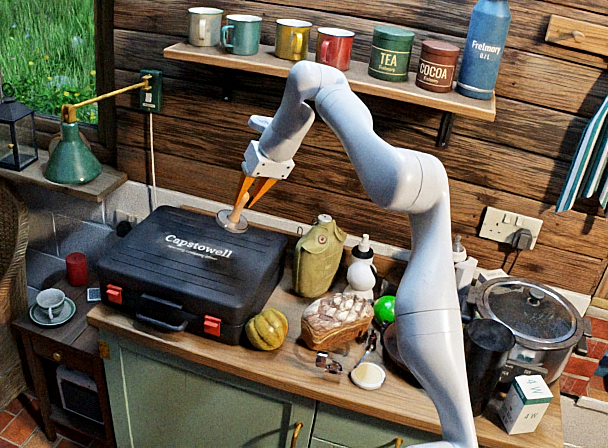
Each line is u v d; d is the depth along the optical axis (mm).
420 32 1259
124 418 1517
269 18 1353
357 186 1504
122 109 1616
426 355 735
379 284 1539
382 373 1232
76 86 3267
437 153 1389
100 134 1738
